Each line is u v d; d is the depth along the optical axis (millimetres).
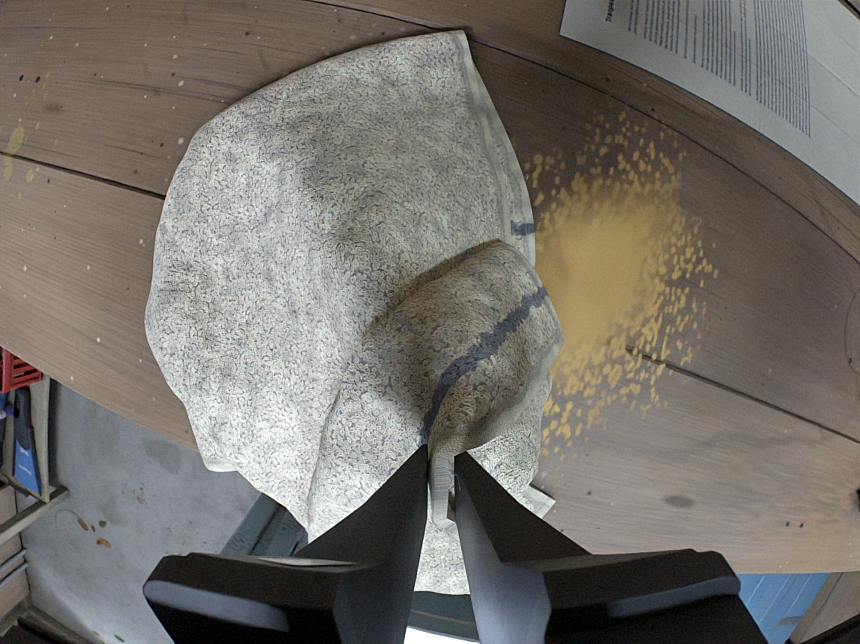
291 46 190
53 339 198
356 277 126
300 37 190
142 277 199
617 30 196
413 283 140
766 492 234
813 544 246
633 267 210
